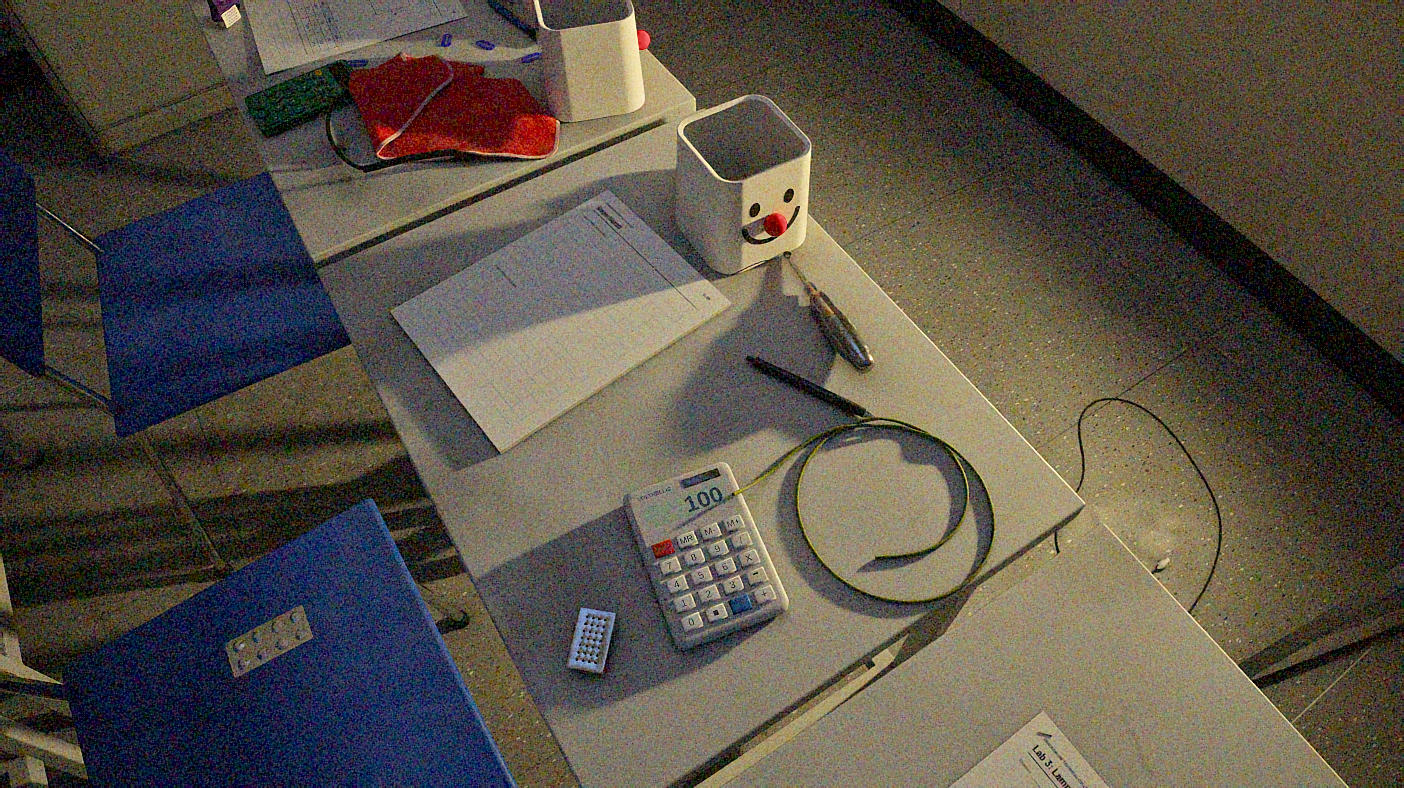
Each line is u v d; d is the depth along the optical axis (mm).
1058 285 1902
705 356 881
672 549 746
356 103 1053
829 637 723
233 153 2142
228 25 1196
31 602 1496
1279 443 1680
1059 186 2074
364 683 973
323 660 989
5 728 1122
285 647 998
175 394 1203
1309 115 1607
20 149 2163
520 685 1427
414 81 1051
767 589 730
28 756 1174
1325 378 1767
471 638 1470
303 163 1040
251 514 1596
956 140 2162
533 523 780
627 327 894
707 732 681
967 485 797
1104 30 1917
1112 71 1950
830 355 882
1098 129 2056
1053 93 2124
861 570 755
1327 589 1513
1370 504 1605
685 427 835
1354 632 1442
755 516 784
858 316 909
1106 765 665
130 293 1308
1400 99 1452
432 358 872
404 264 949
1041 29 2068
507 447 817
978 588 1520
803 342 891
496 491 797
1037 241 1974
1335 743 1366
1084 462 1654
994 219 2012
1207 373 1773
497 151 1036
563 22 1089
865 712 689
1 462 1653
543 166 1047
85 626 1474
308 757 932
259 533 1575
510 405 841
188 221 1384
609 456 818
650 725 684
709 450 821
